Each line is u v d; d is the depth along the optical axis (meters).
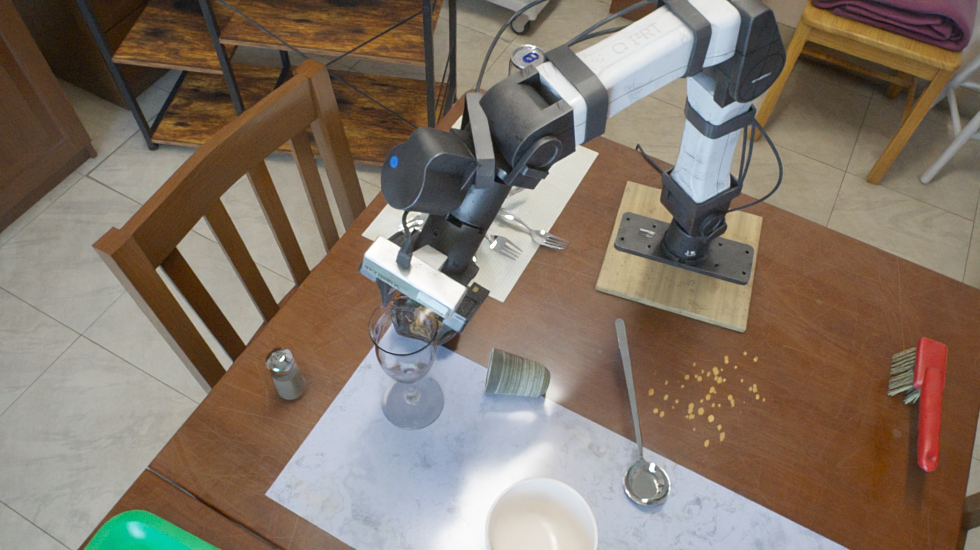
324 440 0.874
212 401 0.898
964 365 0.974
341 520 0.822
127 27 2.076
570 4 2.645
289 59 2.407
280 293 1.889
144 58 1.875
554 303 1.001
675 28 0.625
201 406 0.893
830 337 0.990
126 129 2.196
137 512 0.796
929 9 1.800
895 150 2.087
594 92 0.604
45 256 1.922
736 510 0.848
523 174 0.611
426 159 0.579
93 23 1.780
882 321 1.008
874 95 2.439
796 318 1.005
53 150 1.963
